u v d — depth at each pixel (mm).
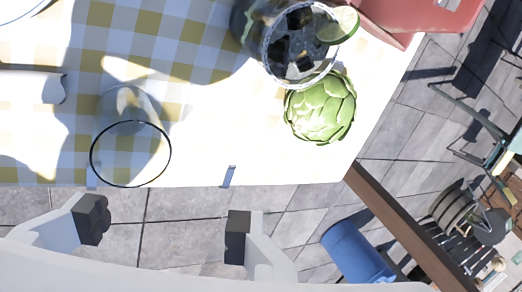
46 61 241
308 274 3022
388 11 327
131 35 271
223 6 297
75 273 68
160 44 292
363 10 358
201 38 310
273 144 466
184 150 393
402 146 2252
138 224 1455
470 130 2851
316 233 2459
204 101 362
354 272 2212
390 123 1963
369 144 1995
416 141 2325
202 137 395
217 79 352
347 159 590
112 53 272
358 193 927
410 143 2291
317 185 1997
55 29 228
